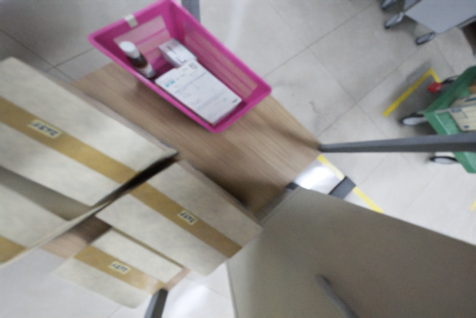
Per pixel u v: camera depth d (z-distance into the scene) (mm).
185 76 361
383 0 917
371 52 901
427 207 1079
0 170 244
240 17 682
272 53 729
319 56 802
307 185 800
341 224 364
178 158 423
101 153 259
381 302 223
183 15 318
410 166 1019
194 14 376
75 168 251
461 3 756
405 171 1007
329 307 254
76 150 249
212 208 312
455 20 838
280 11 735
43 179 240
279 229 479
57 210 253
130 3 568
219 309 687
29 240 237
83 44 533
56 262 527
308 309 269
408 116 910
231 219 323
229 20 669
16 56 488
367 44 891
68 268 290
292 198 574
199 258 309
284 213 529
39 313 518
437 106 783
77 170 251
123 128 267
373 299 231
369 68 899
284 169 514
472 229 1245
